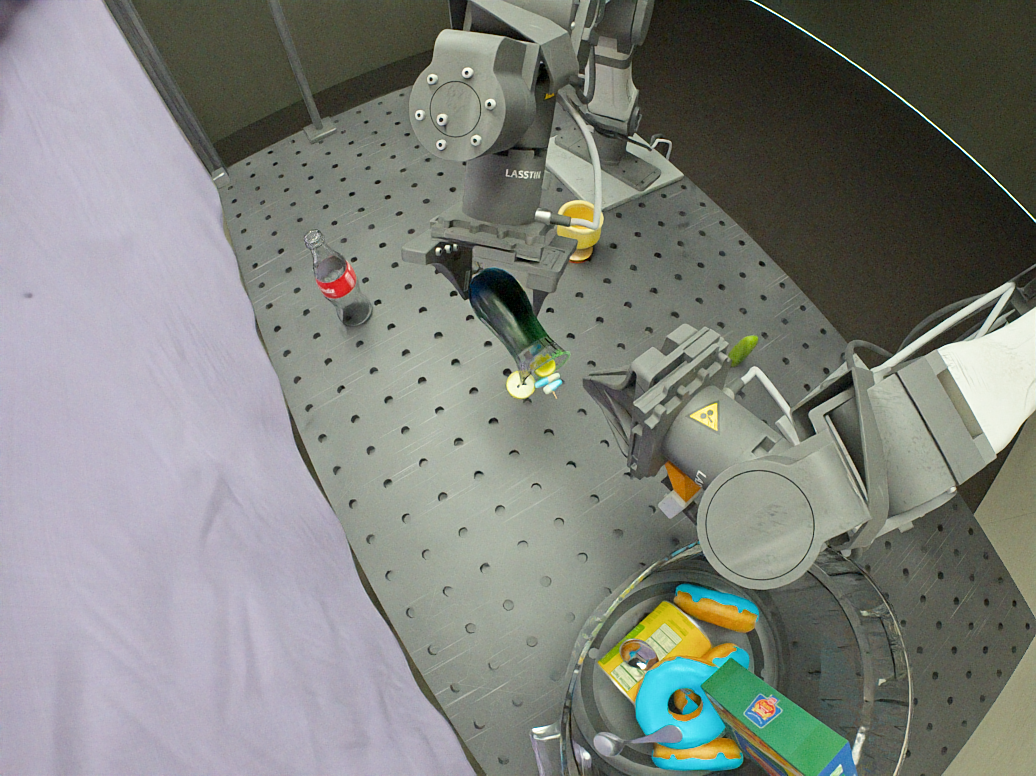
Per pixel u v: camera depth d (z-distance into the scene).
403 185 0.767
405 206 0.745
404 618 0.499
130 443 0.213
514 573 0.524
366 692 0.338
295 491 0.456
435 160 0.793
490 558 0.530
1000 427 0.176
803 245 1.690
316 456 0.573
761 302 0.681
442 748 0.387
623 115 0.623
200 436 0.311
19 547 0.113
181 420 0.294
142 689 0.133
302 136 0.835
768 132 1.996
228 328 0.495
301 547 0.394
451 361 0.632
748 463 0.188
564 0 0.220
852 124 2.108
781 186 1.829
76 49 0.305
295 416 0.595
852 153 1.987
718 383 0.294
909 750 0.418
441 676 0.474
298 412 0.597
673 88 2.109
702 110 2.036
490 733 0.449
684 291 0.684
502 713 0.459
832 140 2.018
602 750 0.420
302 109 2.021
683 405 0.272
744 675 0.325
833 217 1.771
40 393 0.154
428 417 0.598
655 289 0.687
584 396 0.613
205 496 0.271
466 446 0.584
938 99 2.104
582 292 0.678
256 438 0.443
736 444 0.253
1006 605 0.485
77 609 0.125
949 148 2.136
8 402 0.132
